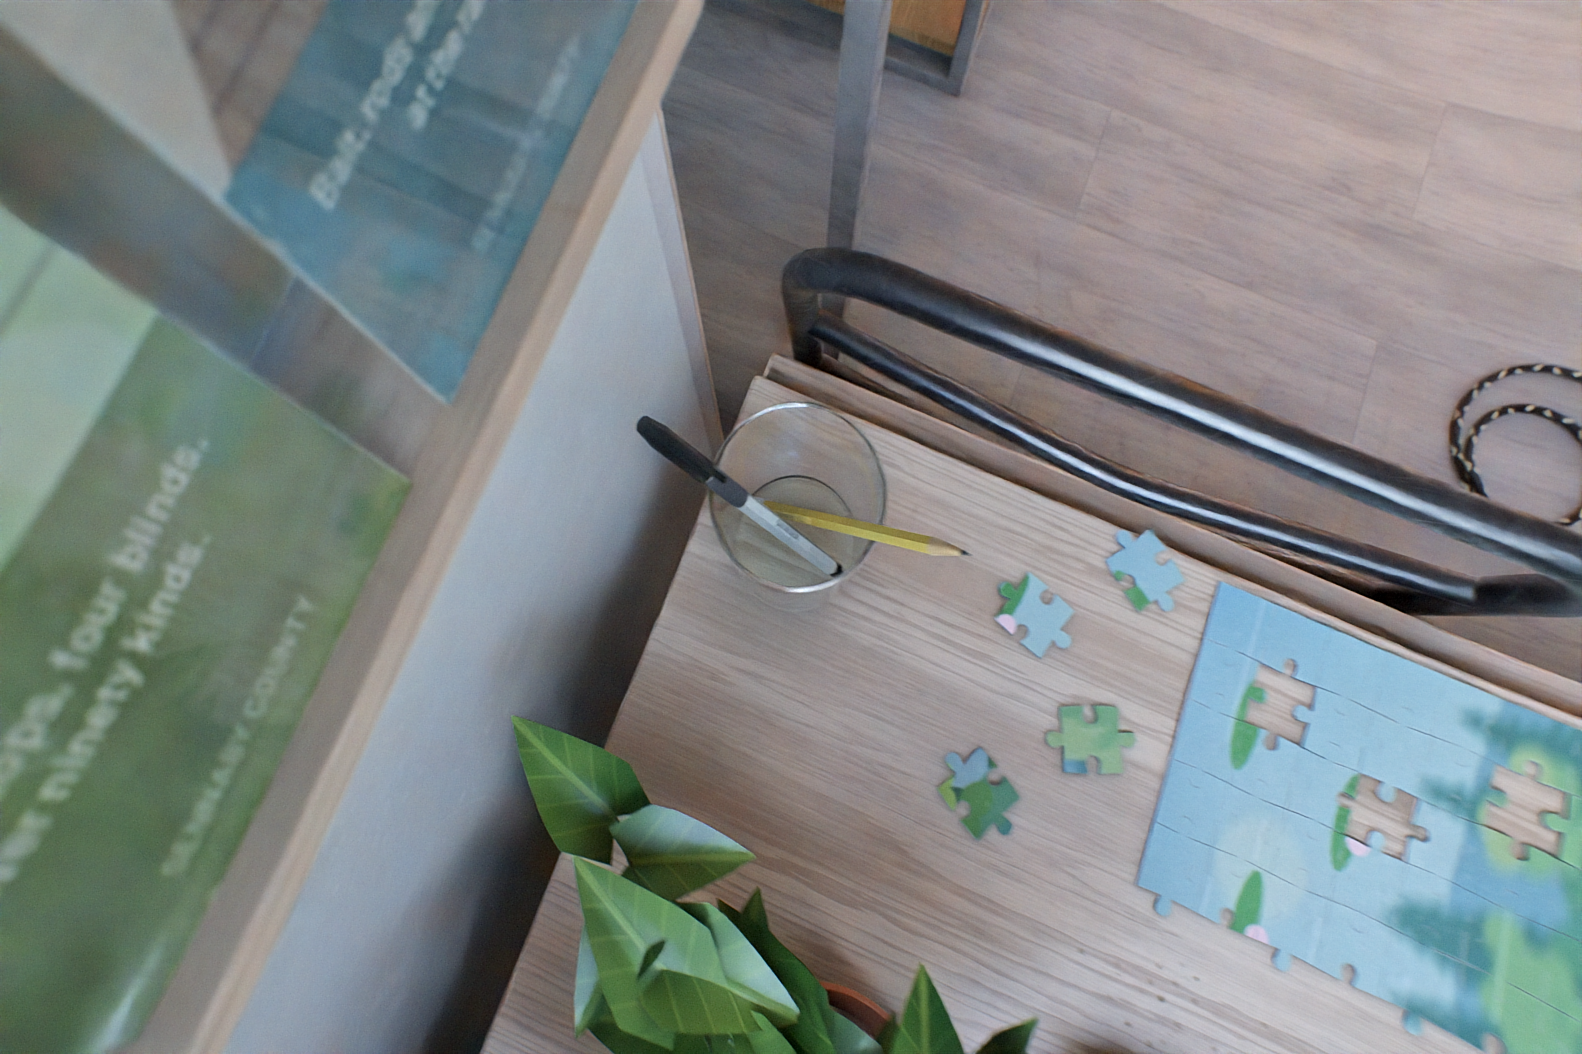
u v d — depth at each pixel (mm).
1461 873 474
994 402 513
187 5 116
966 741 487
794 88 1424
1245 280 1365
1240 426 402
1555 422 1323
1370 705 491
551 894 470
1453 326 1352
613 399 442
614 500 502
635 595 631
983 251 1371
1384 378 1335
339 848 327
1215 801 480
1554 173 1401
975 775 482
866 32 563
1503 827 481
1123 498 543
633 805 365
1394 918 470
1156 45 1446
